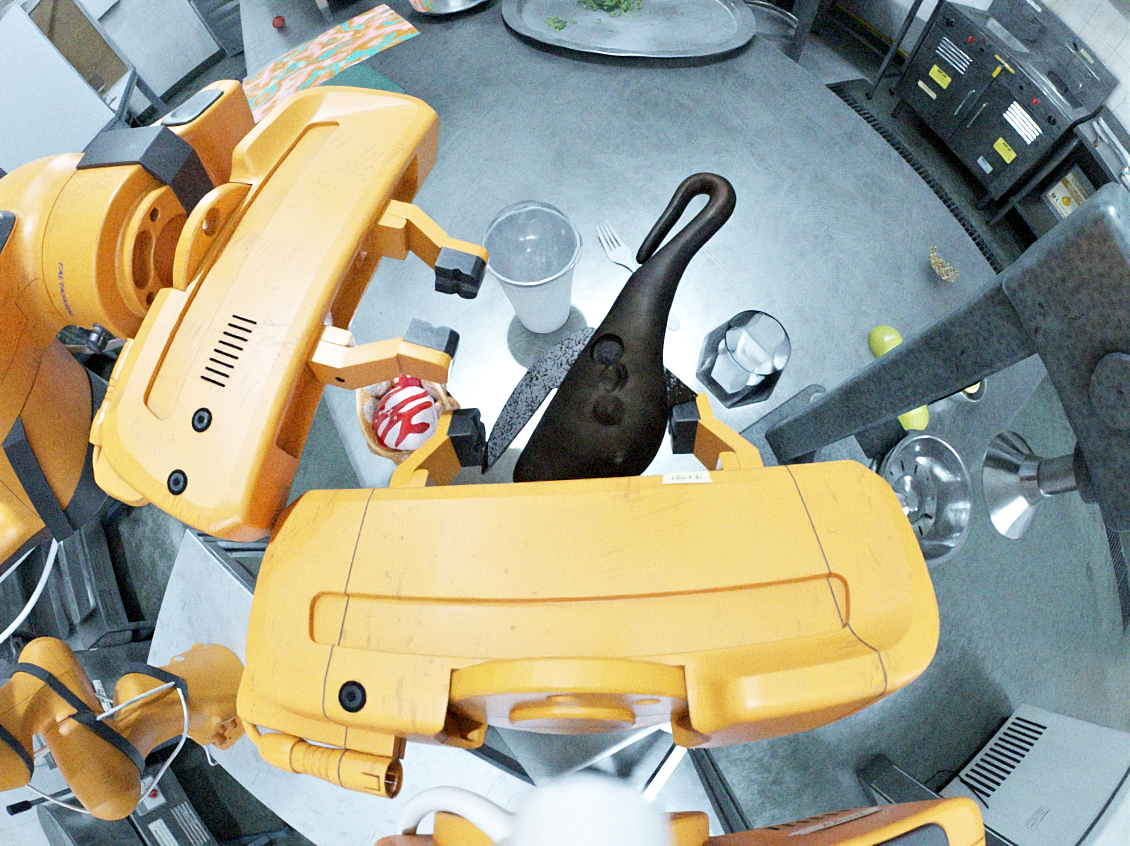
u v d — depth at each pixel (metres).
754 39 0.634
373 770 0.086
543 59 0.627
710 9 0.661
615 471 0.157
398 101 0.158
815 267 0.519
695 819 0.067
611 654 0.096
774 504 0.117
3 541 0.112
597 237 0.537
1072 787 0.483
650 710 0.093
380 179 0.147
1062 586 1.162
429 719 0.086
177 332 0.116
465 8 0.660
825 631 0.092
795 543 0.107
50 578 0.901
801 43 1.184
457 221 0.554
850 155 0.561
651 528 0.116
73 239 0.089
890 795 0.906
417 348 0.144
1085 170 0.948
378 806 0.527
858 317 0.502
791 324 0.504
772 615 0.097
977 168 1.373
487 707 0.092
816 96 0.594
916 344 0.209
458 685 0.088
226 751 0.544
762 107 0.585
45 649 0.254
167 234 0.131
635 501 0.123
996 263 1.485
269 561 0.118
